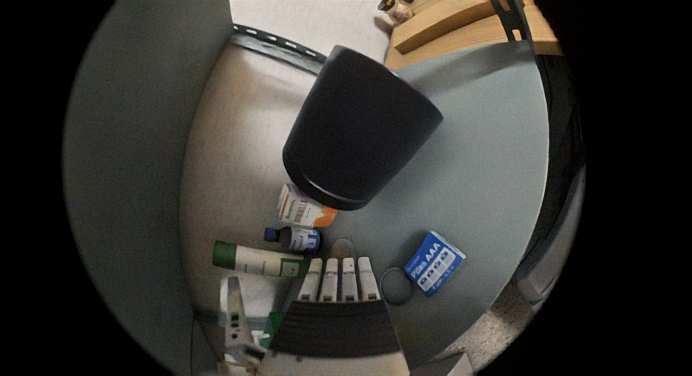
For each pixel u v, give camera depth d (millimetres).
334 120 139
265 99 338
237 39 271
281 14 304
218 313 350
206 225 323
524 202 59
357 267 224
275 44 306
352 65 118
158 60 95
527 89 57
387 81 108
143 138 118
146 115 113
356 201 184
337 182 162
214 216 330
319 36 352
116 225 63
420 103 110
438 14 193
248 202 358
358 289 201
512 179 76
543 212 222
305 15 326
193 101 240
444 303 88
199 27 137
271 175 370
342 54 124
